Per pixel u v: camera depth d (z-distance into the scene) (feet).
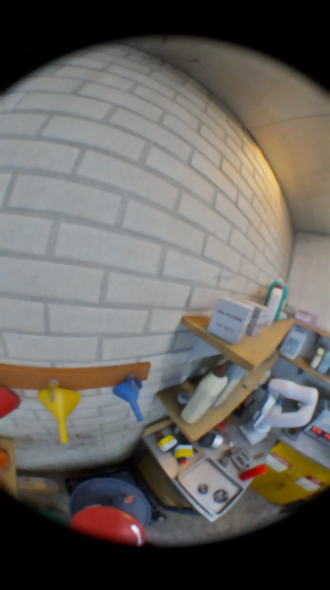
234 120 0.855
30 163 0.331
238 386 1.711
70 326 0.757
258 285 2.140
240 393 1.556
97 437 1.200
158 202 0.837
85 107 0.293
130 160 0.638
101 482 0.684
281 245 2.517
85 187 0.575
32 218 0.472
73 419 0.926
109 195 0.665
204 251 1.181
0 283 0.441
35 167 0.362
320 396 1.805
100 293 0.825
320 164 0.779
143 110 0.478
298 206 2.186
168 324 1.202
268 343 1.006
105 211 0.688
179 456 1.224
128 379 1.010
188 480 0.813
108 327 0.910
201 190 0.981
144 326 1.082
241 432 1.739
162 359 1.304
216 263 1.329
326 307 2.393
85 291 0.763
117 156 0.588
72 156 0.453
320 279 2.613
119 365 1.031
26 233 0.476
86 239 0.682
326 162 0.651
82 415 0.973
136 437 1.732
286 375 3.031
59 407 0.623
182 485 0.728
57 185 0.483
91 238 0.696
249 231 1.530
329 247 2.302
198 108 0.628
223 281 1.467
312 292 2.825
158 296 1.066
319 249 2.604
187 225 1.010
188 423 1.050
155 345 1.193
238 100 0.541
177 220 0.952
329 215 1.656
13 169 0.283
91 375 0.859
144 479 1.585
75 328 0.779
